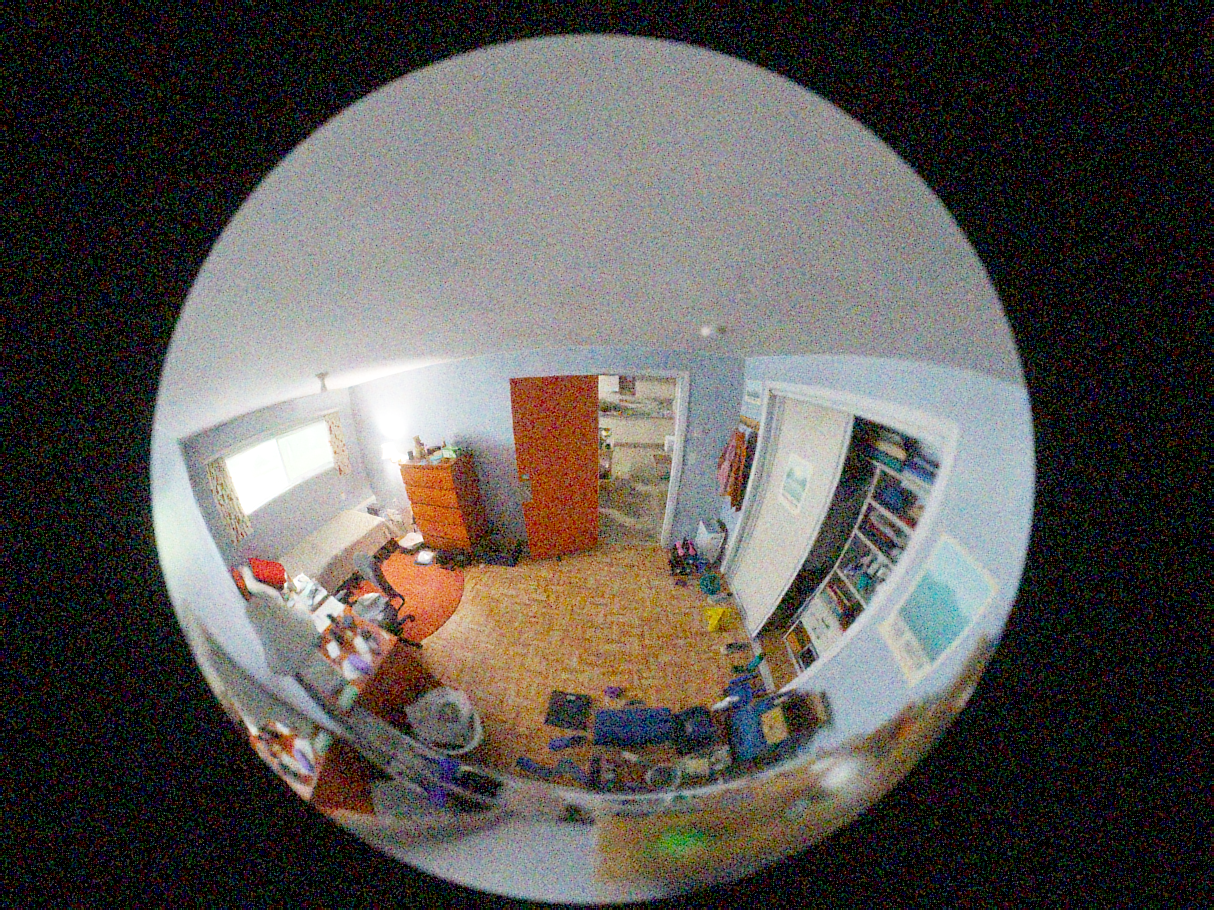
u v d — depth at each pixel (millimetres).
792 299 434
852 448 1133
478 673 1372
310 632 464
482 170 121
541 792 437
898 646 299
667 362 2119
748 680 1217
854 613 927
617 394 6908
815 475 1185
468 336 1177
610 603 2147
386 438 2728
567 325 1159
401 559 2458
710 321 890
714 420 2273
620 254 390
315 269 147
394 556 2484
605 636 1799
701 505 2641
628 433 6728
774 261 288
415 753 470
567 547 2779
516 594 2218
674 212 224
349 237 133
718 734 874
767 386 1663
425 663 1334
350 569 1801
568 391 2152
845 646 613
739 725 797
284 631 328
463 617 1870
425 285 415
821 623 1077
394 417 2594
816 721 466
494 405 2434
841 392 877
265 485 1200
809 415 1230
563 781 661
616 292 645
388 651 830
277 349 310
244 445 873
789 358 1330
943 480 279
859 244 115
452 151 76
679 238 300
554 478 2414
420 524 2562
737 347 1465
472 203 181
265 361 315
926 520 351
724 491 2324
